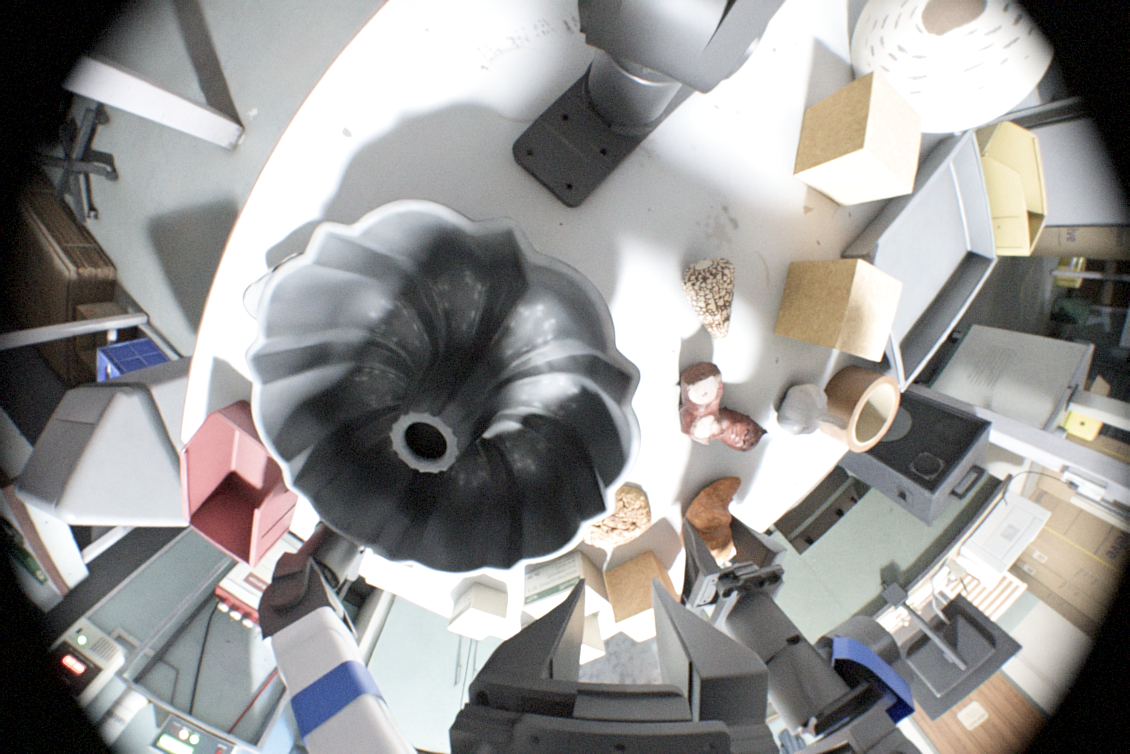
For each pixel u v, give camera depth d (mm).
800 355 266
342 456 203
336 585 233
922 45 98
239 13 429
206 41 435
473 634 320
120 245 615
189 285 752
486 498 255
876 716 87
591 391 226
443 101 167
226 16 418
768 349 260
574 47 160
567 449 249
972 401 888
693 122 186
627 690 54
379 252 158
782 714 126
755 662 56
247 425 209
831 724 106
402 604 1178
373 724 110
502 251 157
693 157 197
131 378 361
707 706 52
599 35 84
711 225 217
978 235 211
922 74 113
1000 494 587
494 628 316
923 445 769
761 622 182
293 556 202
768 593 213
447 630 1229
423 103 165
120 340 685
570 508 209
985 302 1140
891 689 106
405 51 147
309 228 186
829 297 189
